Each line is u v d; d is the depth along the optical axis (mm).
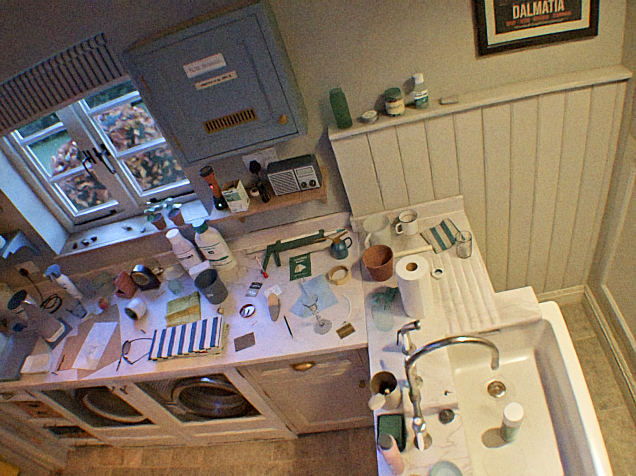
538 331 1462
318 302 1713
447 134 1608
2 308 2203
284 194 1712
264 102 1424
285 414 2016
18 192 1944
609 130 1566
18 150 1904
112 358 1811
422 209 1847
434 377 1349
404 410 1300
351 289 1715
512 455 1315
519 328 1454
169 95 1390
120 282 2016
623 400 1876
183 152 1549
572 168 1705
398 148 1660
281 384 1795
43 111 1637
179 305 1931
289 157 1754
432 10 1334
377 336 1524
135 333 1886
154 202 2149
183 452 2391
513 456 1311
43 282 2296
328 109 1602
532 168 1711
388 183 1776
